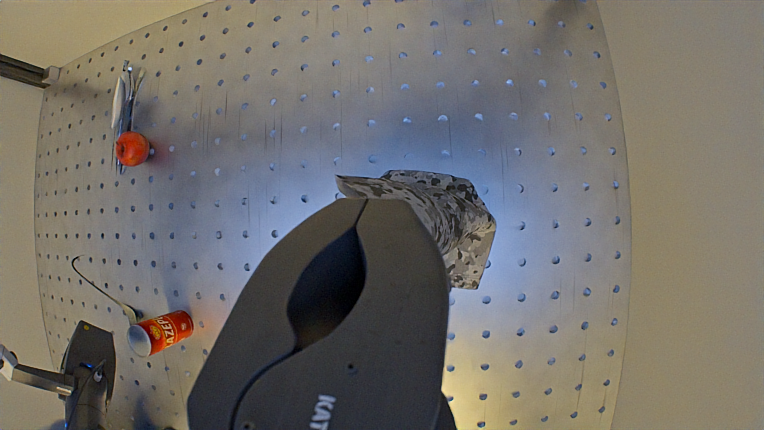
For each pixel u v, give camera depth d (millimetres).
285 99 547
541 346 479
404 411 75
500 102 495
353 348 90
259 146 553
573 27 475
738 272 220
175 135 582
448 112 507
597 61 468
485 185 497
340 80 533
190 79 580
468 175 501
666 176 356
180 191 578
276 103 563
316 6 543
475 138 500
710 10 211
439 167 508
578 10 472
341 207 148
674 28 284
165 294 582
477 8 500
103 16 523
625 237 460
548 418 472
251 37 561
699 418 237
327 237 128
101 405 358
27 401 537
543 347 478
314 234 130
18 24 421
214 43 574
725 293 237
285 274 112
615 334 458
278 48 552
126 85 564
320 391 81
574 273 473
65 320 647
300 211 540
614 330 459
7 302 551
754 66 173
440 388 79
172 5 558
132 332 462
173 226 579
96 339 425
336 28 536
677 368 305
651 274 396
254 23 561
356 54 530
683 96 298
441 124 508
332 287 134
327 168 534
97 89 628
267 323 97
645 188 412
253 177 554
